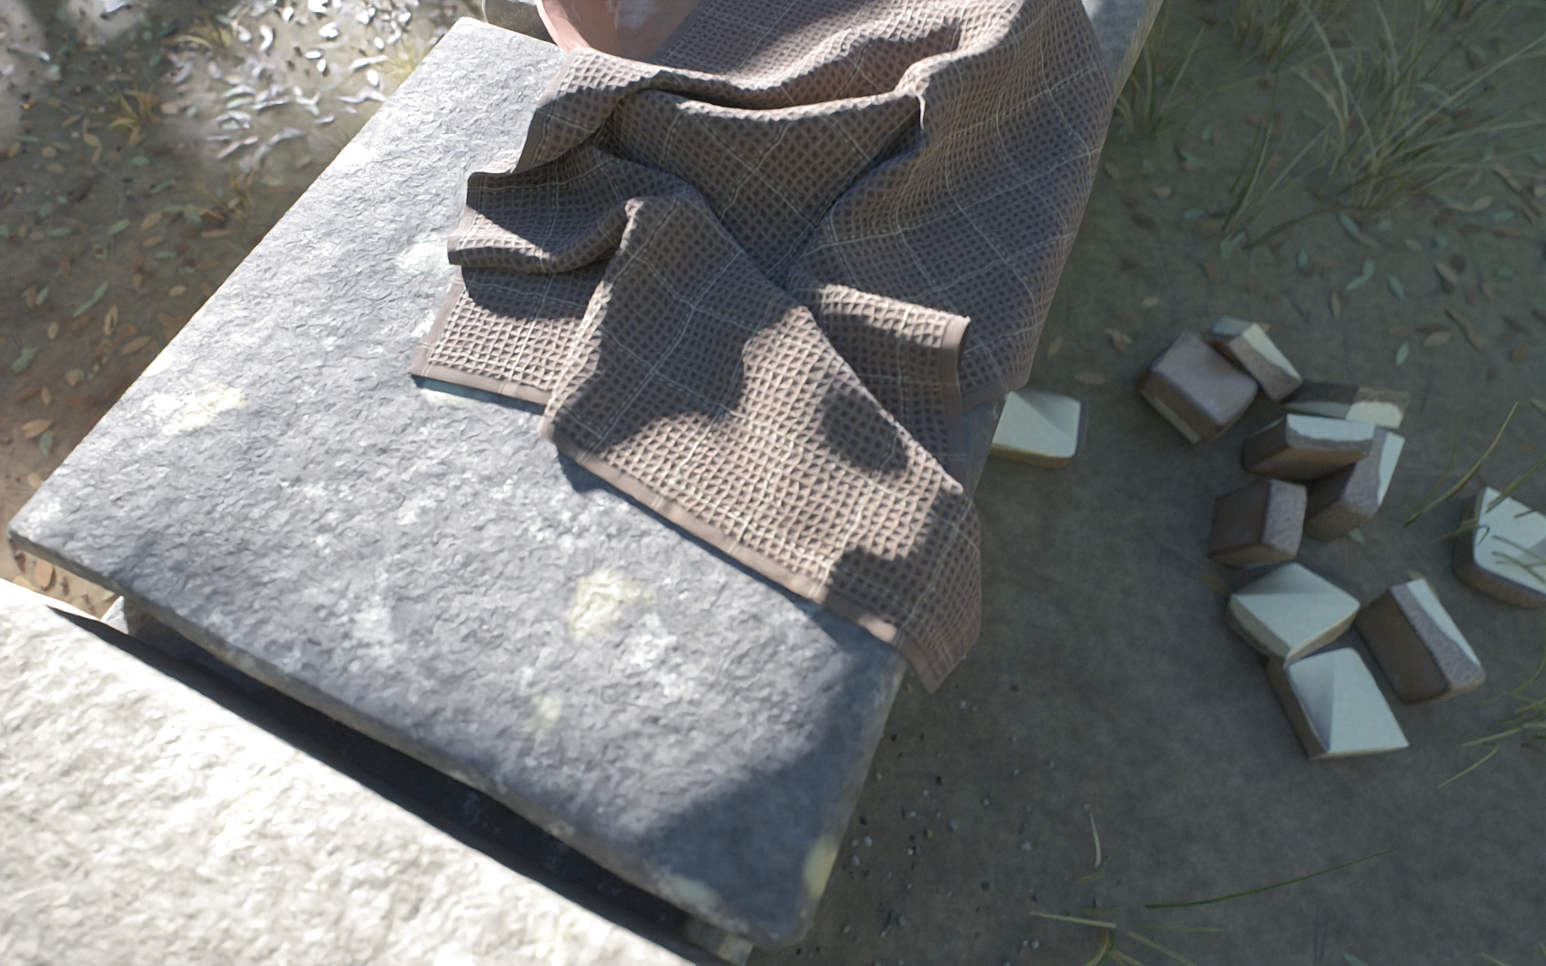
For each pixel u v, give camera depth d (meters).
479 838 0.387
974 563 0.395
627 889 0.397
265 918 0.329
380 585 0.387
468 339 0.443
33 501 0.411
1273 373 1.135
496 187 0.486
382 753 0.427
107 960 0.324
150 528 0.403
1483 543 1.082
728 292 0.434
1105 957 0.865
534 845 0.407
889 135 0.436
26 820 0.347
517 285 0.457
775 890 0.328
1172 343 1.226
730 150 0.432
